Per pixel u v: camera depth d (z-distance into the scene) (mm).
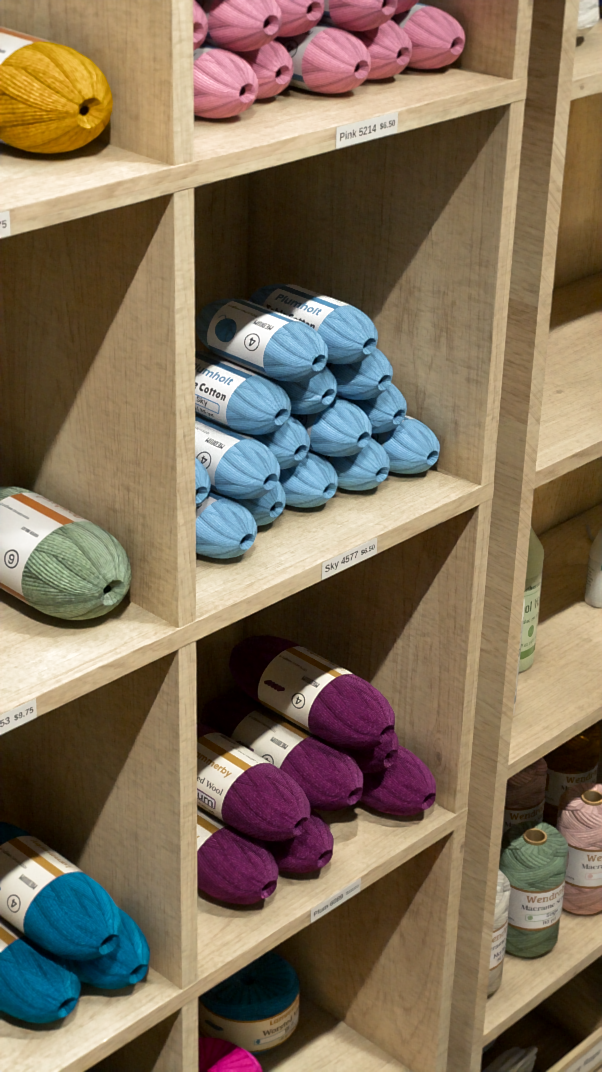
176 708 1376
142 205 1211
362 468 1515
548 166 1474
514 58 1391
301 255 1627
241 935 1565
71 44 1210
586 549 2184
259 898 1573
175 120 1163
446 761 1710
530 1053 2378
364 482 1520
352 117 1291
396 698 1732
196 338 1668
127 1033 1468
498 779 1760
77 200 1127
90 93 1152
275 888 1582
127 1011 1480
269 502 1456
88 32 1193
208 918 1584
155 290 1231
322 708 1606
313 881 1632
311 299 1468
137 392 1282
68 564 1304
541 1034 2454
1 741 1583
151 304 1239
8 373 1390
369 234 1559
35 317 1341
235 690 1892
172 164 1177
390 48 1352
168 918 1482
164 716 1391
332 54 1311
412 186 1507
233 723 1665
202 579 1405
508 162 1431
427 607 1660
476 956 1865
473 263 1487
